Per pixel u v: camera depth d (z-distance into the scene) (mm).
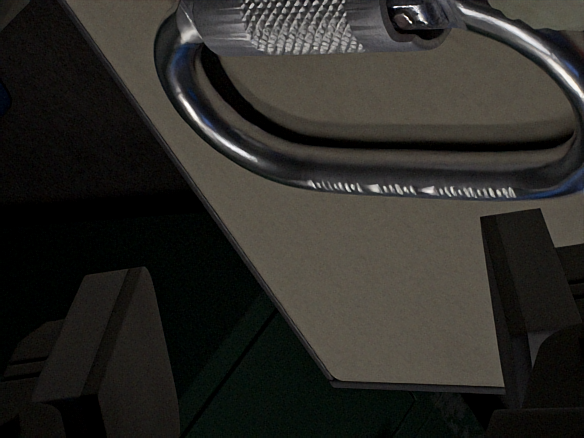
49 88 1800
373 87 316
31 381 161
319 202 353
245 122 338
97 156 1847
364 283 366
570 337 137
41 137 1884
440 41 280
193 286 1561
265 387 1472
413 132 319
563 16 211
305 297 384
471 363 365
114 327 160
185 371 1437
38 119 1859
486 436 111
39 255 1824
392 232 346
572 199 307
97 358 153
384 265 357
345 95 322
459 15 268
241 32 295
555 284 151
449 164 308
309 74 323
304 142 340
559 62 265
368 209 345
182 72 326
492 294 173
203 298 1530
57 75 1772
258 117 343
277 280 385
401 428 1601
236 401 1446
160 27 318
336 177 326
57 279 1745
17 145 1927
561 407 125
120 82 363
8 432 137
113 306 166
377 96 317
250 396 1458
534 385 129
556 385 128
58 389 148
